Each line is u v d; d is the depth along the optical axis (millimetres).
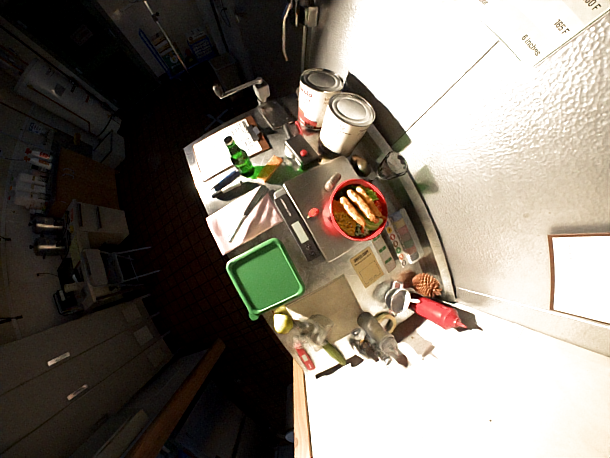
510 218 156
